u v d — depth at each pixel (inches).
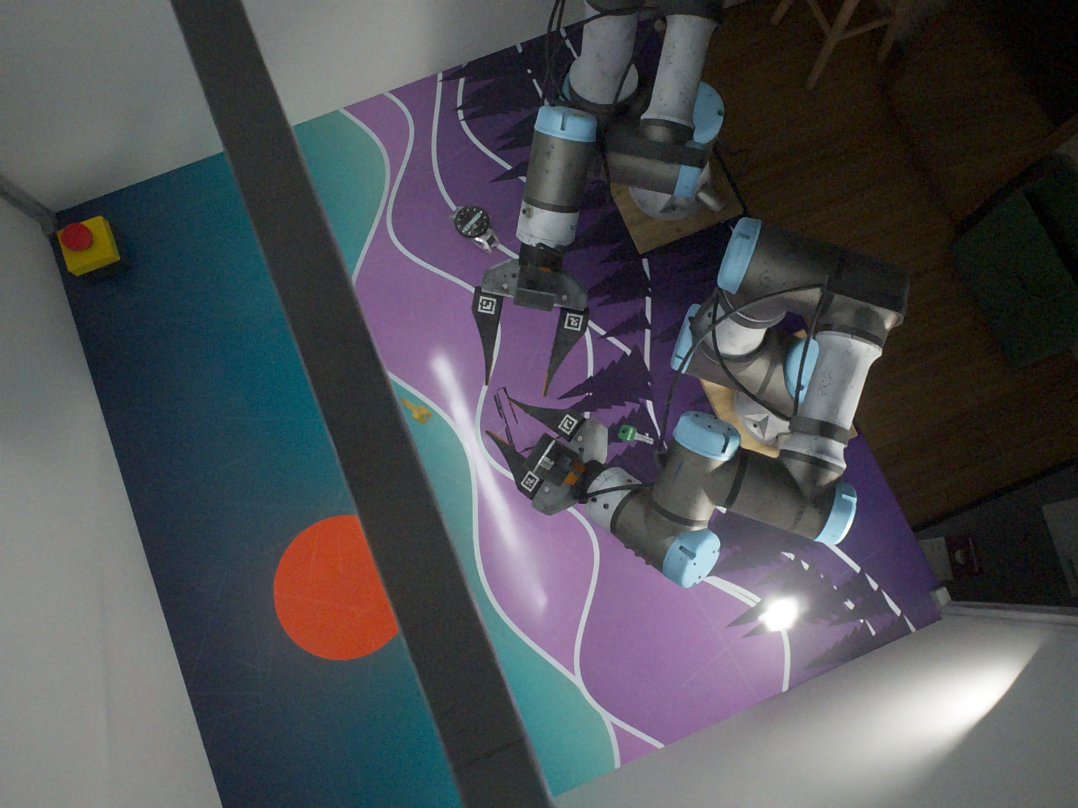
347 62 47.21
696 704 43.18
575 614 44.17
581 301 35.45
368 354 15.49
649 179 35.38
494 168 50.01
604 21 36.85
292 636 43.83
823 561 44.87
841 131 85.61
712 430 29.53
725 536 45.14
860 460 46.13
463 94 51.13
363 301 48.06
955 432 78.54
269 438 46.22
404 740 42.70
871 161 84.86
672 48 34.58
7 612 31.81
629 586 44.51
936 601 44.08
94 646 36.58
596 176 36.02
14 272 43.08
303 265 15.89
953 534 76.16
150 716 38.75
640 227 48.64
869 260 30.34
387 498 14.89
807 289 29.76
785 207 83.66
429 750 42.60
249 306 47.95
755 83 86.82
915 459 77.94
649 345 47.56
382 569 14.61
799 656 43.75
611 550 44.94
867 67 87.32
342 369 15.43
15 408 38.04
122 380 46.92
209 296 48.07
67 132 43.54
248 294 48.12
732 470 29.68
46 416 40.43
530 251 34.25
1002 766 24.13
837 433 29.88
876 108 86.24
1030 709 27.35
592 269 48.59
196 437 46.20
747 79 86.92
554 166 32.24
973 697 30.68
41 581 34.70
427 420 46.39
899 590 44.55
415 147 50.30
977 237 77.23
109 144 45.64
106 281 48.25
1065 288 68.89
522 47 51.89
